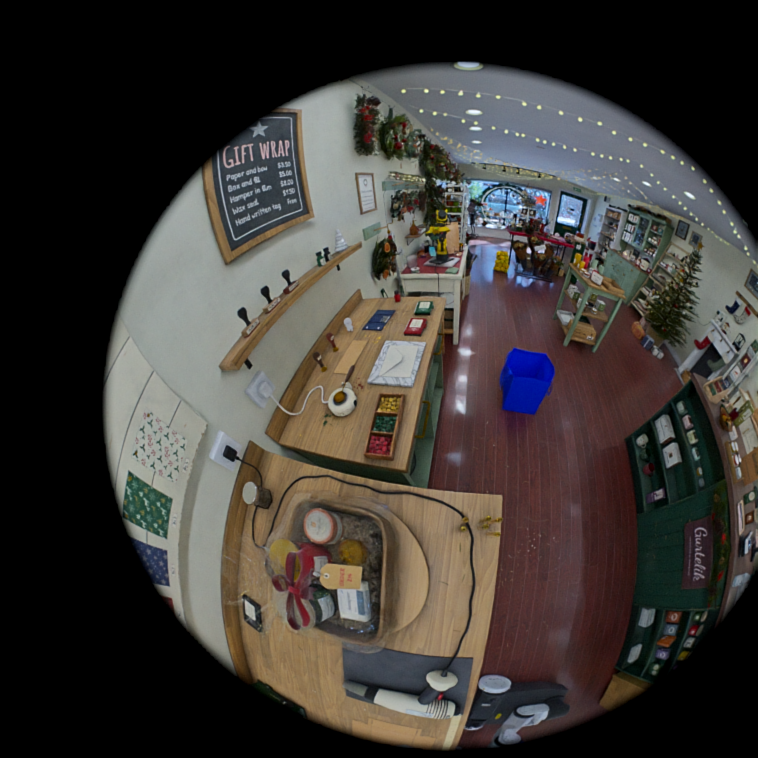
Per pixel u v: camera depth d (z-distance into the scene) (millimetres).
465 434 1561
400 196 1014
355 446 598
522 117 482
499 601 915
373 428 620
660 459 1114
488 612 319
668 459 955
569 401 1725
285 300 445
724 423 480
